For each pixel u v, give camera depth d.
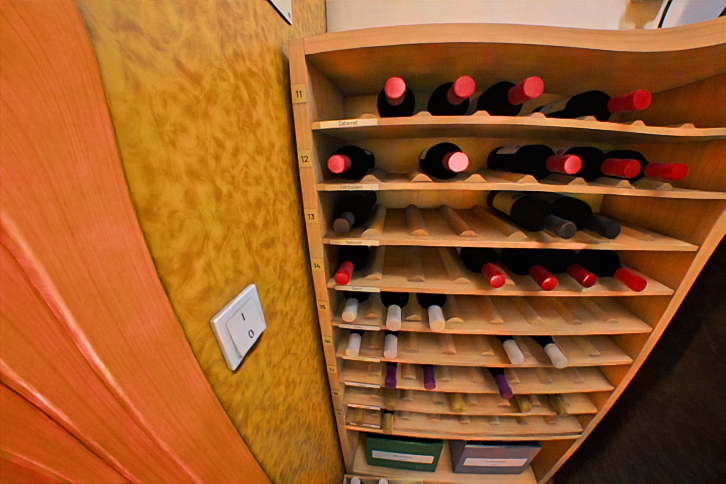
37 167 0.086
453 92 0.312
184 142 0.191
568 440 0.632
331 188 0.413
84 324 0.106
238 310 0.262
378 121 0.365
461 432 0.643
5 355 0.085
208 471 0.186
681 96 0.366
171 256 0.184
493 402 0.621
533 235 0.436
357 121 0.365
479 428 0.640
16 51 0.080
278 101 0.352
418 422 0.677
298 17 0.391
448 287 0.466
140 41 0.136
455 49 0.327
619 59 0.290
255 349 0.308
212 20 0.200
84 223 0.108
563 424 0.609
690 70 0.306
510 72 0.409
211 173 0.227
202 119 0.209
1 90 0.077
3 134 0.077
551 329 0.469
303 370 0.478
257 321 0.294
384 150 0.647
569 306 0.538
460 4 0.491
